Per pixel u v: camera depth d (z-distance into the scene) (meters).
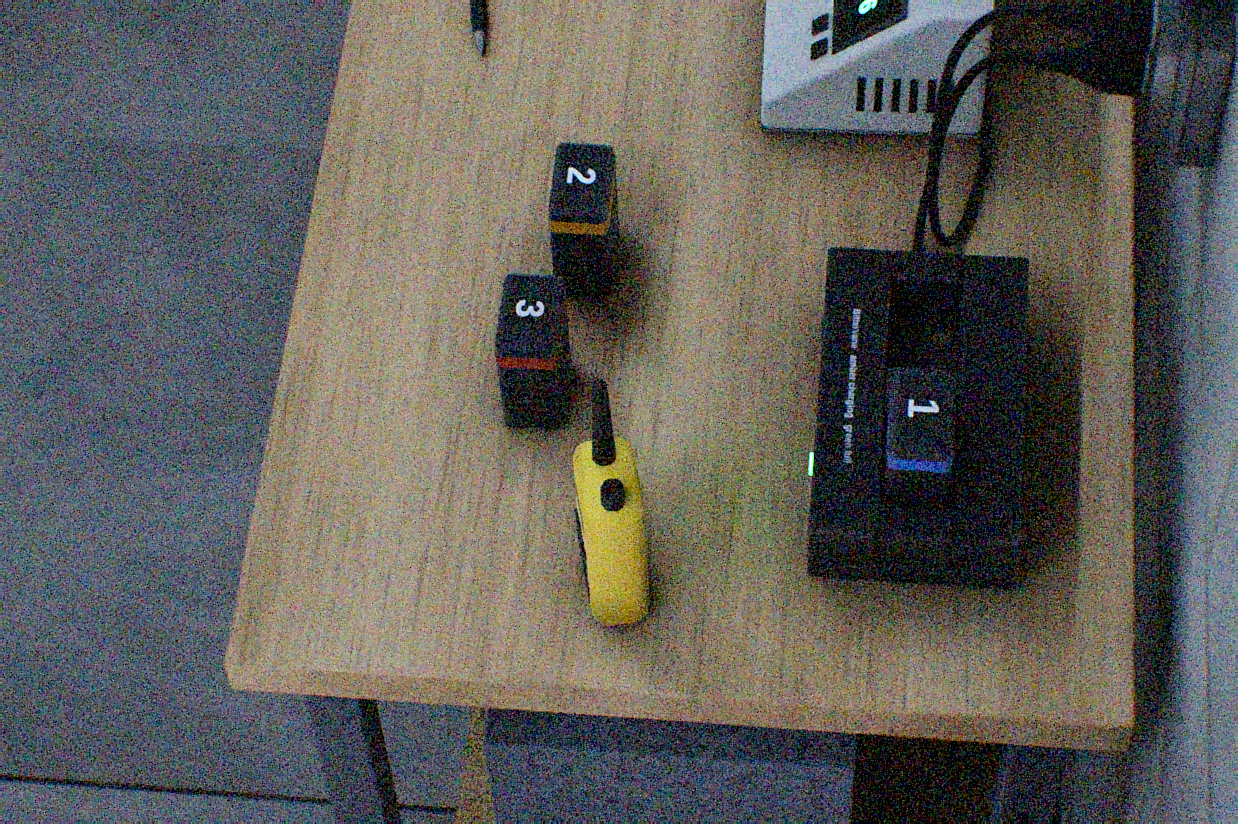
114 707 2.693
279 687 1.702
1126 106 1.892
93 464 2.843
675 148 1.885
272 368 2.899
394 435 1.769
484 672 1.676
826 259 1.831
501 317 1.709
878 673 1.667
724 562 1.712
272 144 3.058
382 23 1.952
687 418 1.769
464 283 1.830
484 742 2.010
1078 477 1.736
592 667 1.676
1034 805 1.800
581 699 1.678
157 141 3.065
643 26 1.943
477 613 1.698
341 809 1.900
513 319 1.707
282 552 1.725
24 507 2.818
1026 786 1.780
